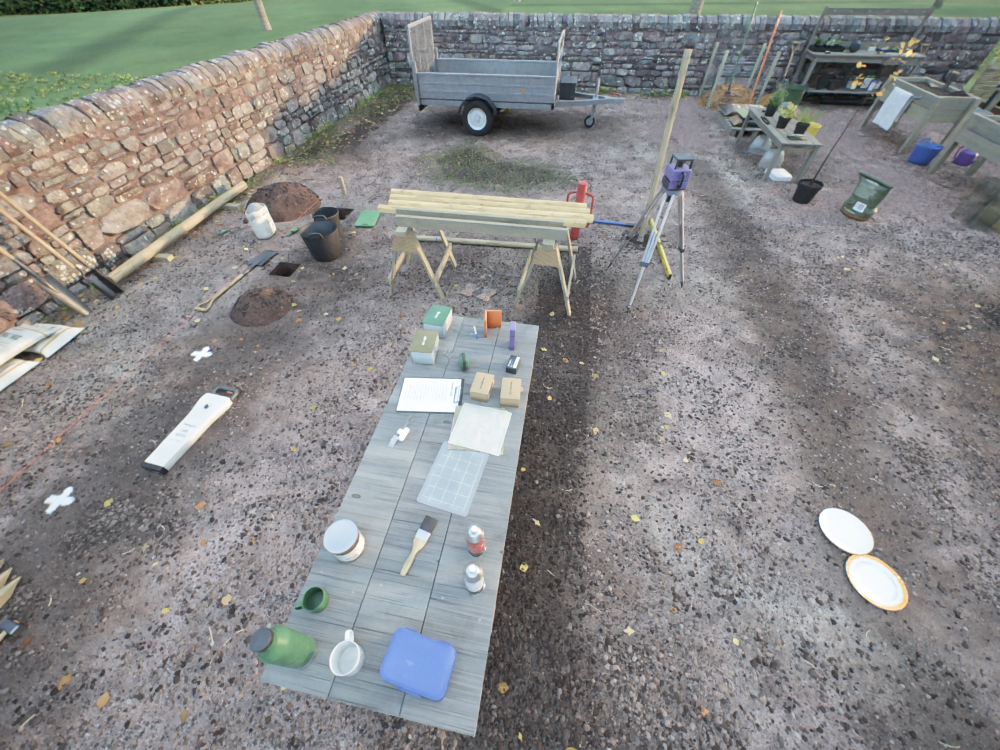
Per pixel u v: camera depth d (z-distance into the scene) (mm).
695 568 2070
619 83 8679
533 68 7078
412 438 1749
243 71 5344
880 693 1719
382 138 6791
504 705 1701
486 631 1254
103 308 3625
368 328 3401
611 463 2489
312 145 6581
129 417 2769
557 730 1644
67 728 1666
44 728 1666
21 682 1772
